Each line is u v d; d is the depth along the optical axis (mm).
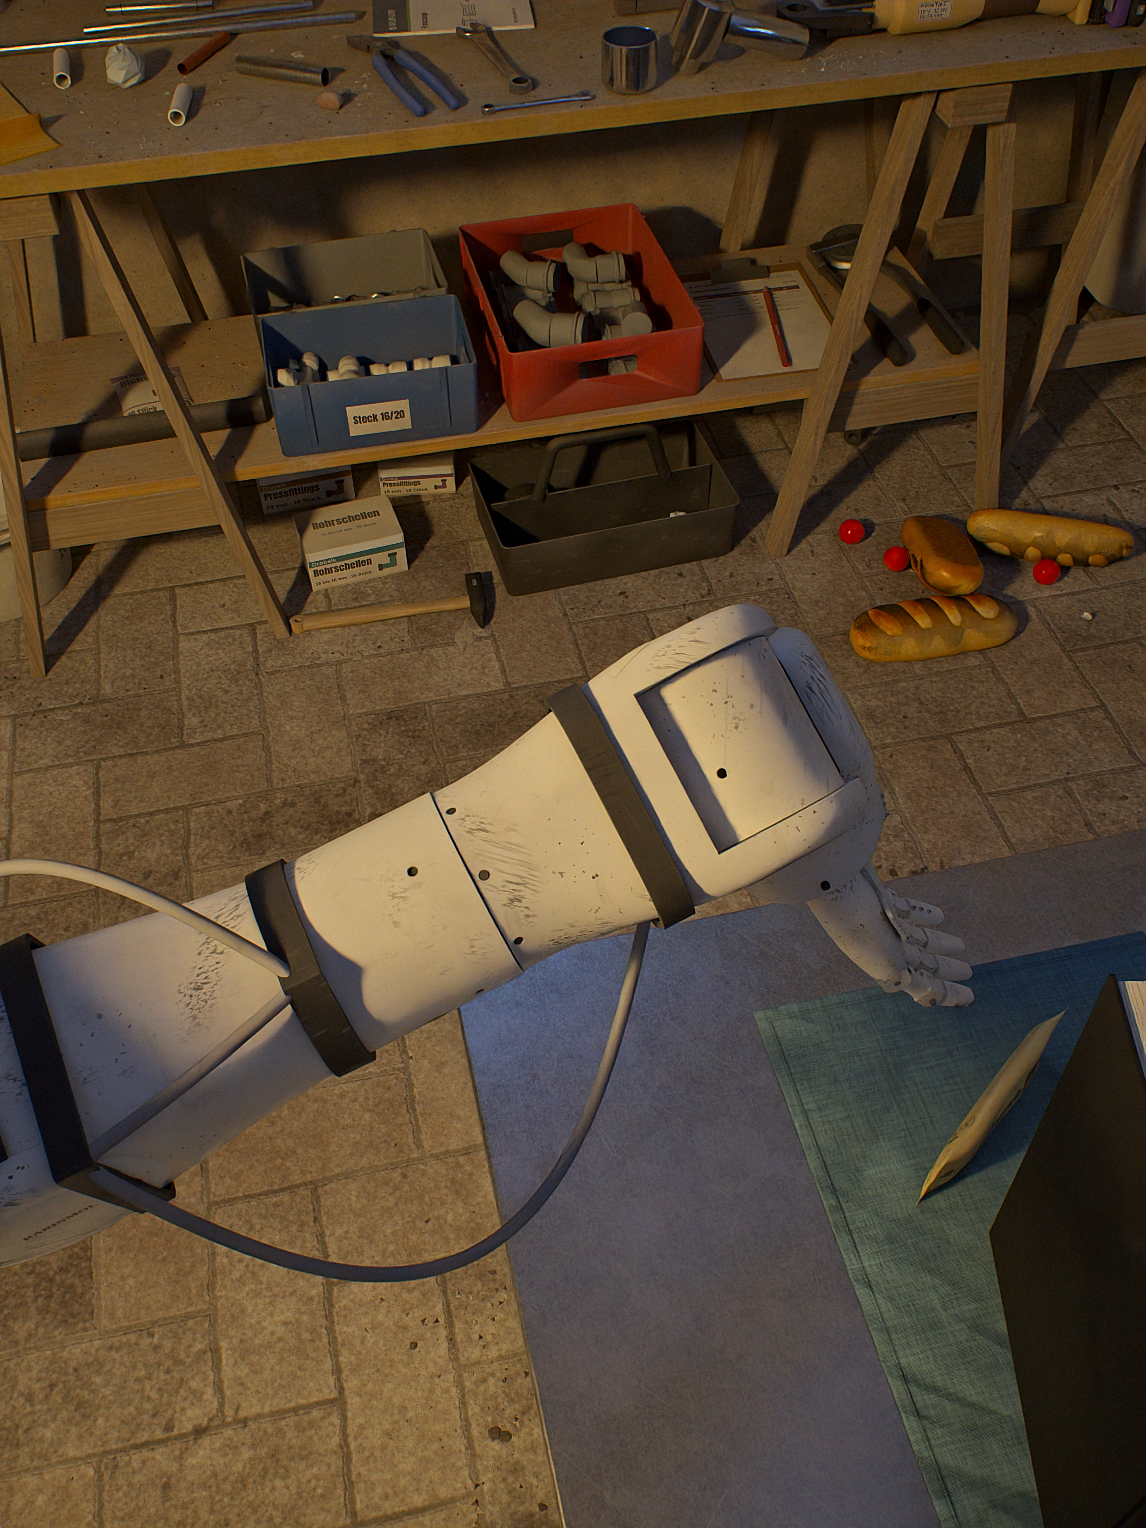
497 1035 1050
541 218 2332
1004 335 2142
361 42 1807
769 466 2541
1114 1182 706
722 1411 868
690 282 2403
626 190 2545
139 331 1831
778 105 1745
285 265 2289
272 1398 1471
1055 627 2244
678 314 2209
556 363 2077
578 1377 884
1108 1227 715
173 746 2100
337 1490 1411
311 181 2408
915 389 2239
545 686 2172
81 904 1906
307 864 536
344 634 2259
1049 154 2682
